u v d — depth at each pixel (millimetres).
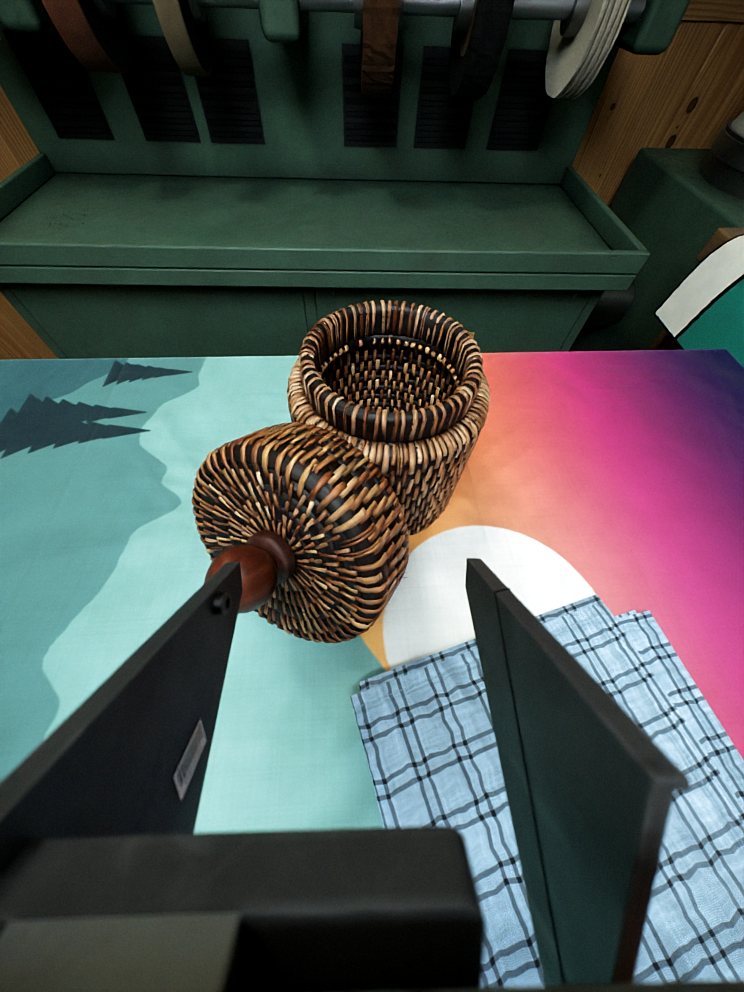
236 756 186
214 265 602
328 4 515
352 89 706
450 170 821
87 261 592
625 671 208
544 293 716
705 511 273
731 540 261
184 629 75
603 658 212
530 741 70
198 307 724
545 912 66
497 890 160
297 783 181
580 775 54
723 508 275
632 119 860
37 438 295
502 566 246
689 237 733
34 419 306
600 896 50
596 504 274
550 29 653
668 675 210
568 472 290
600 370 359
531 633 70
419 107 731
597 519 267
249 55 668
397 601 231
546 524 264
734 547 258
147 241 654
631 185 884
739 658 218
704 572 247
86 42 508
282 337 788
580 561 249
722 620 230
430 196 796
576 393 340
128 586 232
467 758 185
